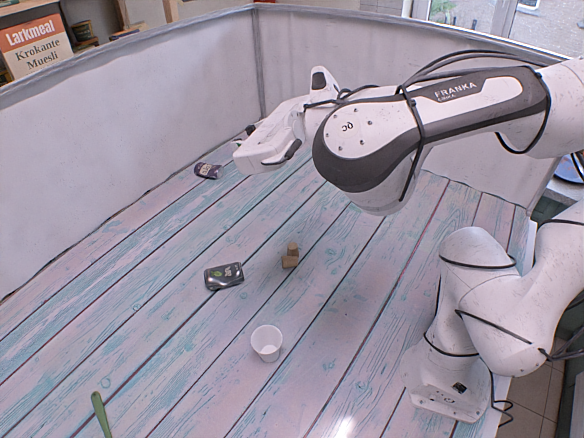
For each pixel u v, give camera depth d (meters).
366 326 0.781
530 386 1.376
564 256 0.358
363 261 0.931
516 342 0.357
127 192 1.113
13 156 0.733
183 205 1.131
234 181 1.226
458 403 0.596
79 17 1.070
